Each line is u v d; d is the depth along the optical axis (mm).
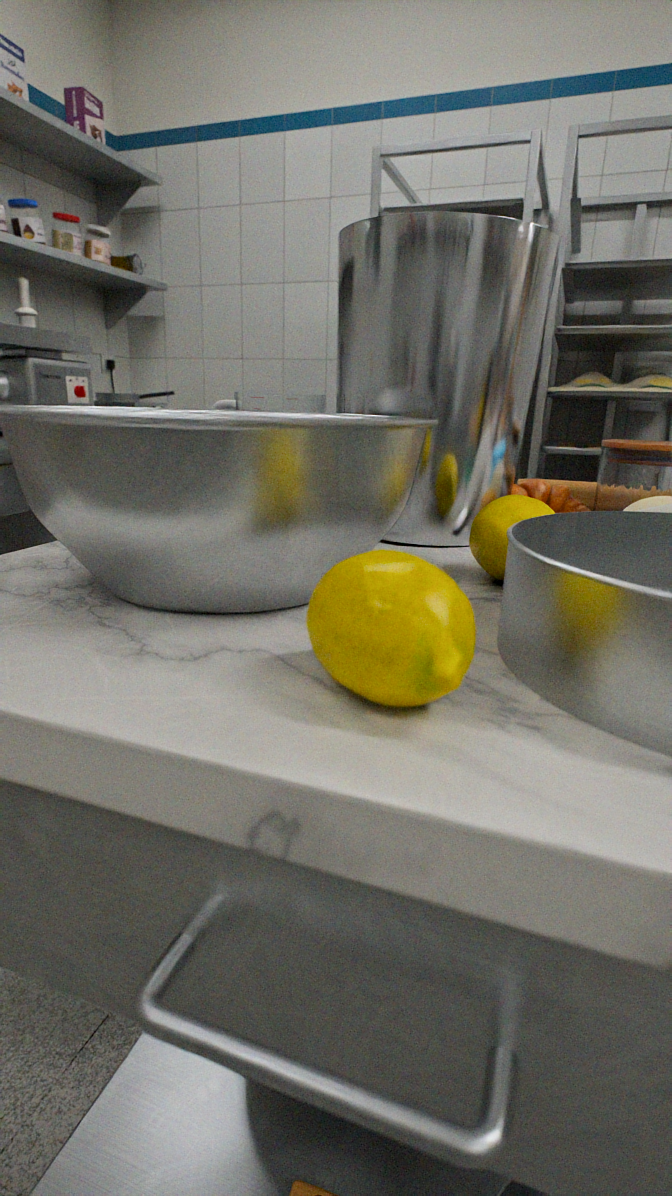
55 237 2315
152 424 328
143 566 386
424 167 2336
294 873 267
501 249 557
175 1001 317
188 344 2855
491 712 301
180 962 290
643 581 480
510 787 242
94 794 283
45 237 2435
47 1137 901
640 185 2126
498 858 220
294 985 285
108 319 2781
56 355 2128
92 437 339
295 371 2715
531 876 217
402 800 231
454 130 2271
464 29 2180
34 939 345
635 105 2074
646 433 2316
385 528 441
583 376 1891
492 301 571
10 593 457
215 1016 310
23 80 2069
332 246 2524
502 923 227
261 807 251
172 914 301
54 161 2387
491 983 247
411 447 418
